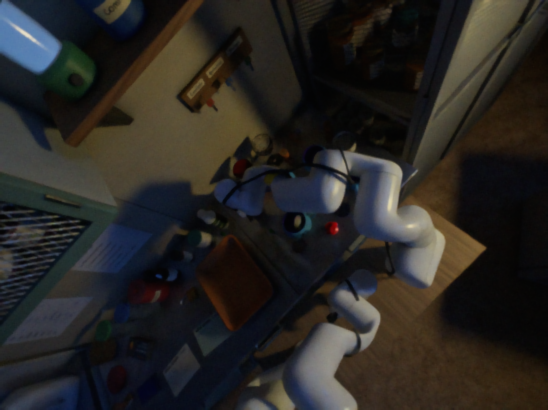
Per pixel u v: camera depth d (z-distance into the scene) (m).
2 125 0.389
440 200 1.541
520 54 1.122
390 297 0.904
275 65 0.845
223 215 1.061
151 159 0.752
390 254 0.577
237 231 1.010
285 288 0.866
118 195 0.752
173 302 1.019
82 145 0.551
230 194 0.694
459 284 1.376
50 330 0.911
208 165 0.928
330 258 0.840
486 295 1.319
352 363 0.885
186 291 1.012
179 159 0.822
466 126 1.421
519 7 0.648
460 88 0.729
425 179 1.611
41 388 0.933
